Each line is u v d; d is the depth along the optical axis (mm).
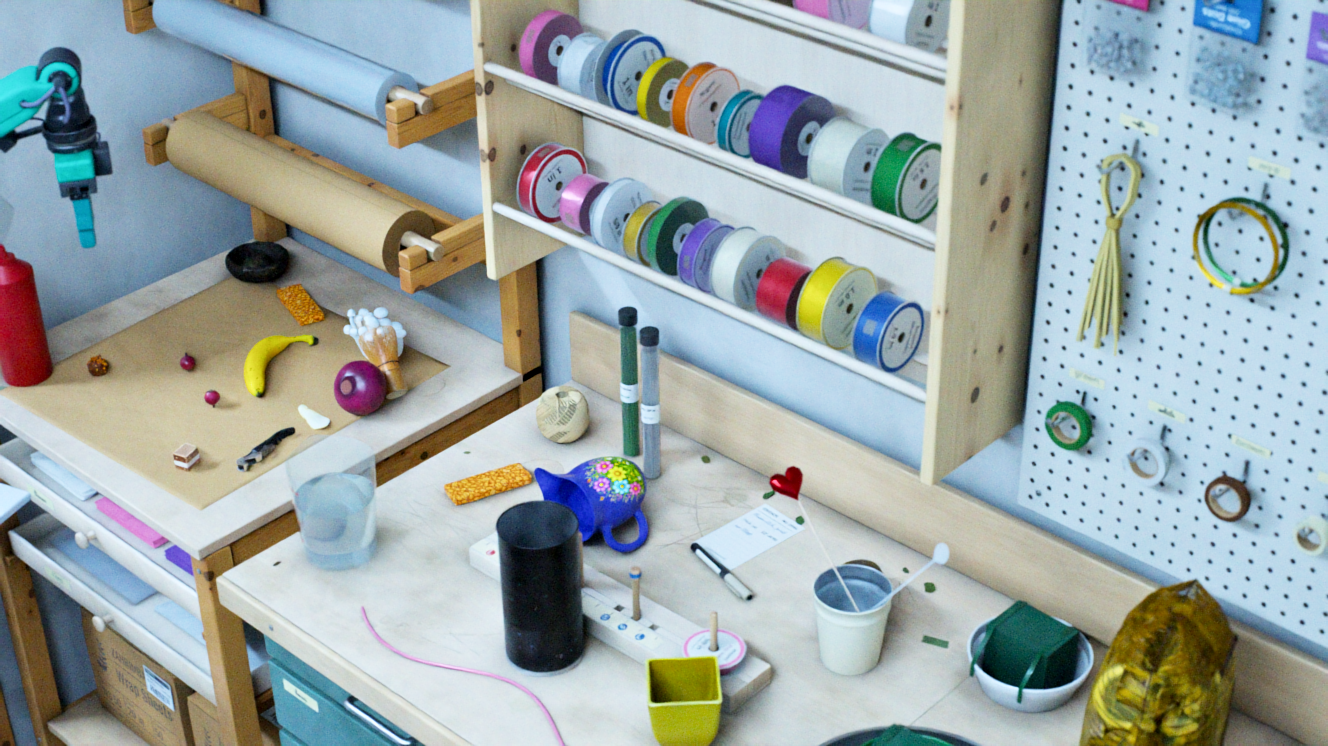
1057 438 2439
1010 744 2437
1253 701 2456
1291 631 2406
